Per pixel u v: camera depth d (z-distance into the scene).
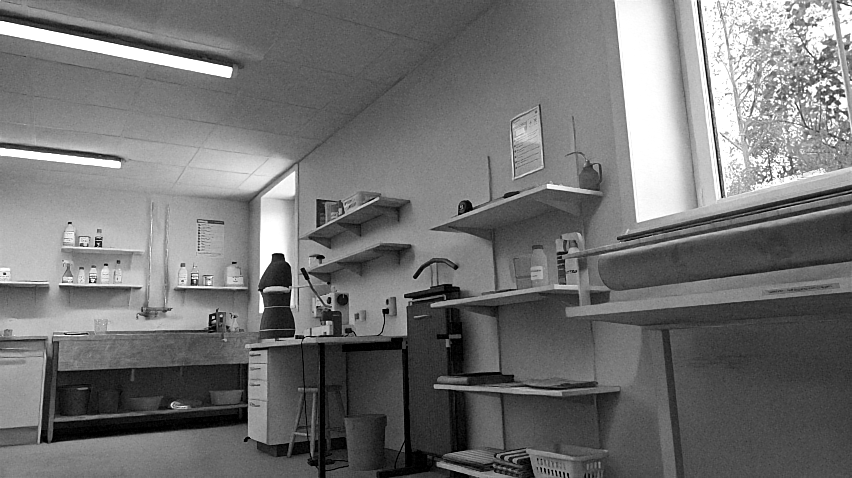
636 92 2.416
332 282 4.779
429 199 3.602
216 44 3.462
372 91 4.162
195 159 5.450
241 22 3.244
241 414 6.527
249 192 6.612
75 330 5.924
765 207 1.632
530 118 2.861
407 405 3.567
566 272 2.387
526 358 2.786
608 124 2.451
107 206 6.256
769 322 1.691
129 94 4.071
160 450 4.535
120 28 3.255
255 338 6.205
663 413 1.973
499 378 2.767
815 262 1.473
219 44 3.463
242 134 4.879
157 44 3.438
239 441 4.863
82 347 5.397
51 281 5.891
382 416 3.678
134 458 4.208
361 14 3.209
